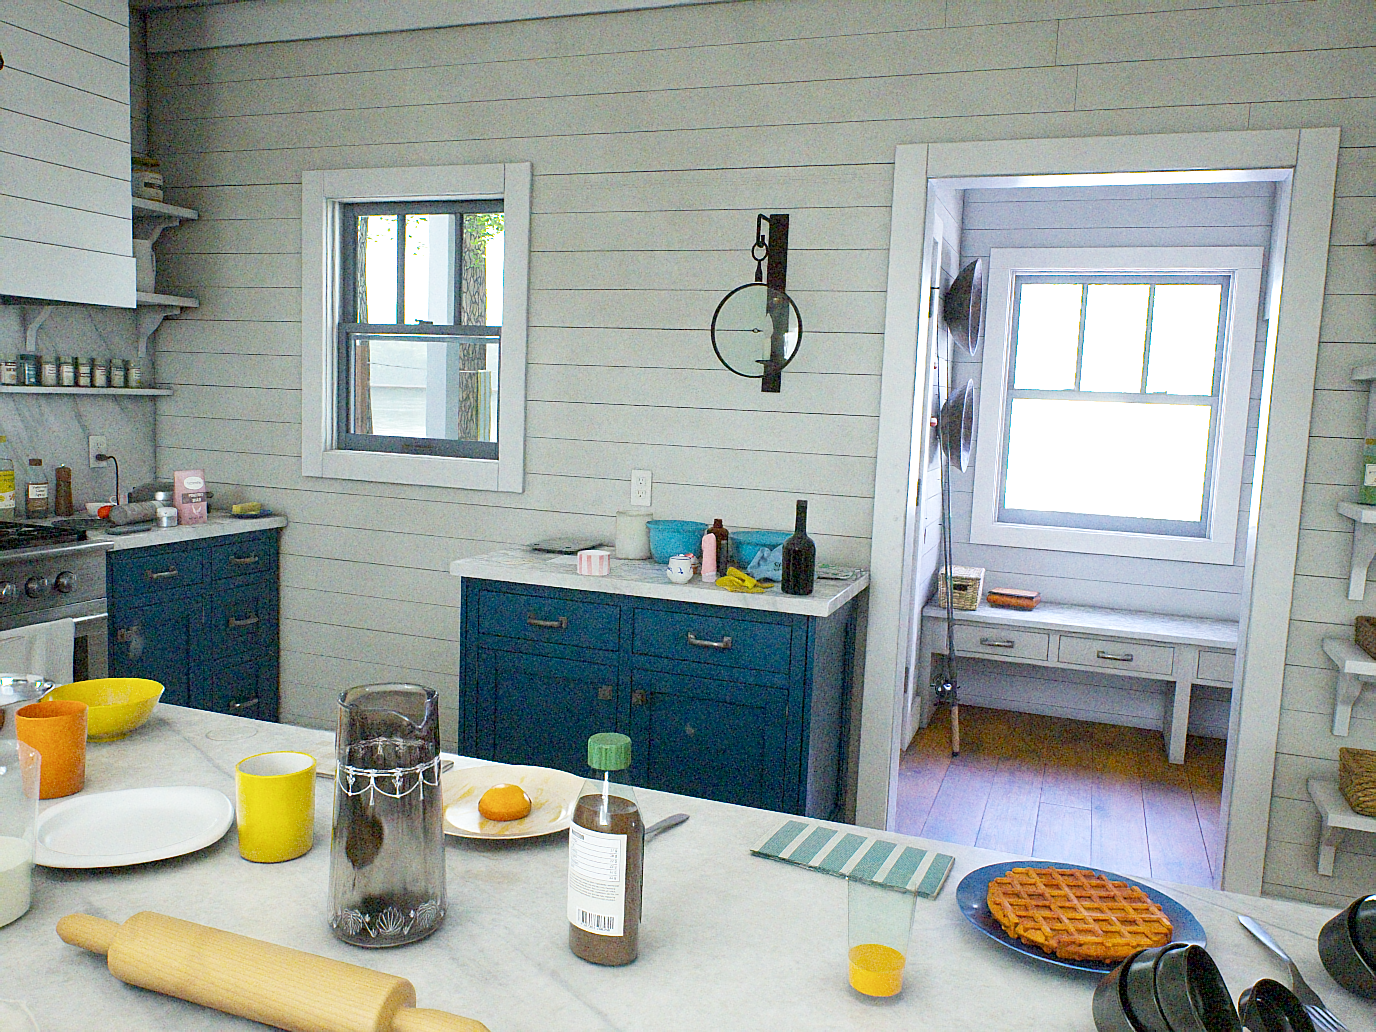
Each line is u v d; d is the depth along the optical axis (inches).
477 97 141.00
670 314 134.45
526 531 144.32
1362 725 112.13
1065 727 193.80
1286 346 110.70
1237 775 115.97
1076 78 115.99
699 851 47.85
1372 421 107.02
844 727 128.33
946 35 120.17
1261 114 110.31
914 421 126.18
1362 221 108.09
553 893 43.30
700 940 40.06
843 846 48.25
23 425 144.64
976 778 165.39
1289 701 114.28
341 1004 32.01
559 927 40.59
